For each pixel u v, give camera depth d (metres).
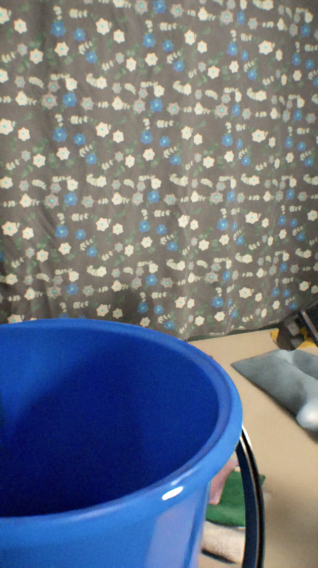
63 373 0.463
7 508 0.474
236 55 0.986
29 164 0.889
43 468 0.482
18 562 0.229
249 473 0.386
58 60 0.852
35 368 0.457
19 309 0.939
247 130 1.056
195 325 1.138
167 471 0.436
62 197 0.921
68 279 0.971
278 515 0.589
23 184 0.889
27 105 0.861
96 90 0.889
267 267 1.172
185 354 0.402
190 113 0.983
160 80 0.947
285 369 0.881
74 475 0.488
